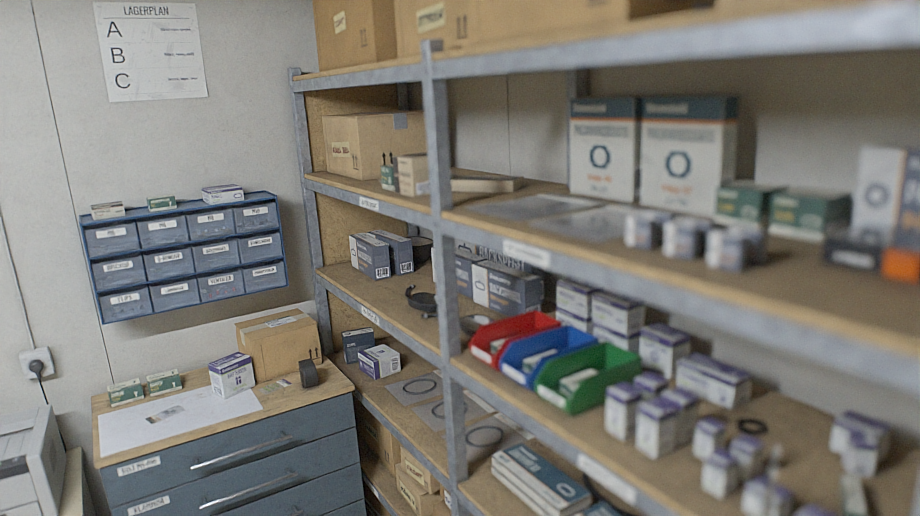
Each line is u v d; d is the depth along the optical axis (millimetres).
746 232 854
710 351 1365
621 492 1006
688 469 988
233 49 2035
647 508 959
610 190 1395
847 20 580
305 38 2154
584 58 895
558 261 1037
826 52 1031
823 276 793
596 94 1517
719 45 704
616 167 1366
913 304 681
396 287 2009
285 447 1922
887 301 694
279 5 2083
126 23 1850
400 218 1546
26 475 1588
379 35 1584
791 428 1084
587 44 884
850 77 1005
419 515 1956
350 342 2273
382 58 1601
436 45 1276
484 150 1990
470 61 1148
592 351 1305
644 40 795
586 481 1512
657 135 1245
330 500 2051
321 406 1960
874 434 947
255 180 2164
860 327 629
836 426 998
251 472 1877
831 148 1055
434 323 1680
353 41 1703
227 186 2047
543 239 1066
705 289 791
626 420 1073
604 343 1319
